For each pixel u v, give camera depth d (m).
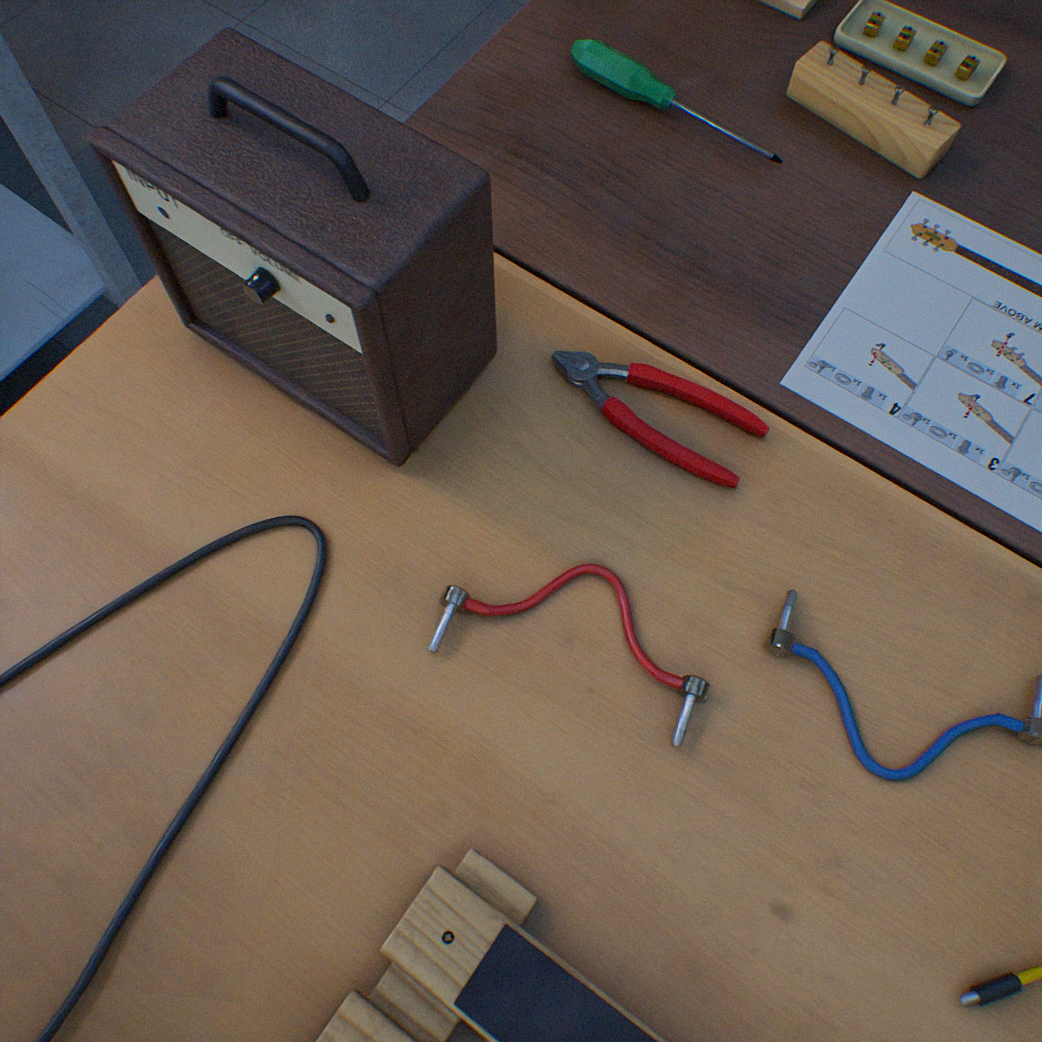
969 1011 0.480
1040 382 0.641
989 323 0.661
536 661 0.554
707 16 0.790
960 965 0.489
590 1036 0.453
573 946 0.490
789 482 0.606
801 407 0.630
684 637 0.561
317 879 0.501
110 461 0.604
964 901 0.502
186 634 0.557
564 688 0.547
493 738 0.534
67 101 1.903
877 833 0.516
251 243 0.468
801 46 0.777
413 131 0.499
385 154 0.491
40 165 1.188
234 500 0.594
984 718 0.535
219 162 0.487
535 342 0.649
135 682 0.544
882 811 0.521
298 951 0.487
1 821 0.511
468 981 0.463
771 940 0.493
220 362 0.637
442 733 0.535
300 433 0.615
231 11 2.022
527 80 0.755
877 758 0.533
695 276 0.675
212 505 0.592
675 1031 0.474
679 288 0.670
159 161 0.487
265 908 0.495
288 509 0.592
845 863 0.509
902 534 0.592
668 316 0.660
